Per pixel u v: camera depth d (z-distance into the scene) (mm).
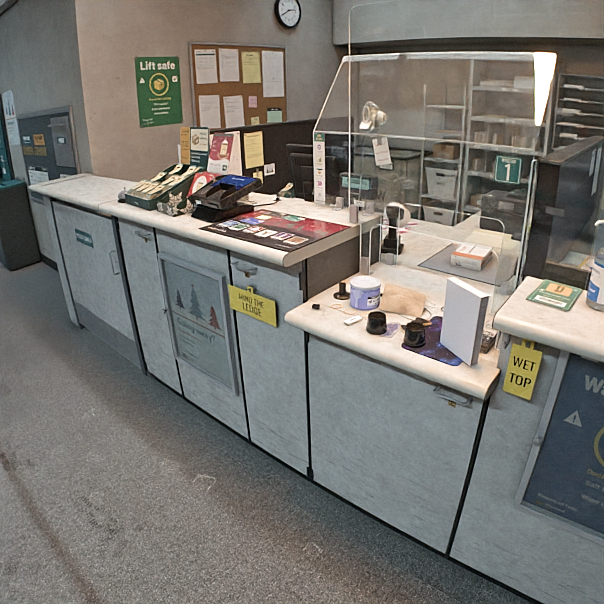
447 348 1161
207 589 1378
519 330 911
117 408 2306
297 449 1757
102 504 1702
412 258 1785
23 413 2220
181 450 2031
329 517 1682
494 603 1291
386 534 1595
